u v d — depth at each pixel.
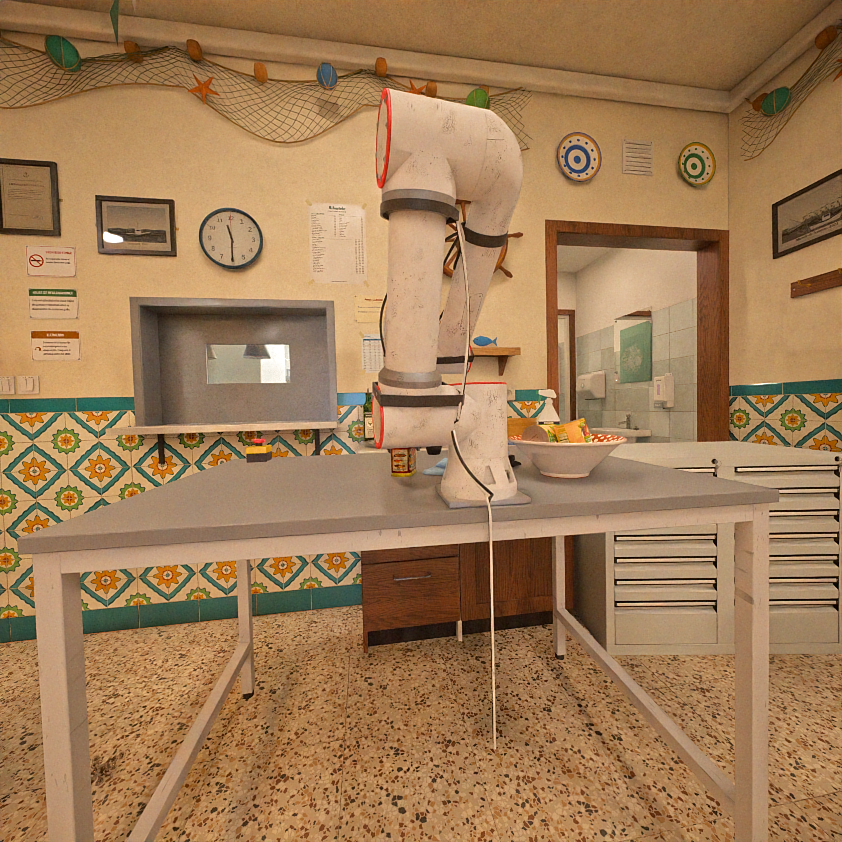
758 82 2.014
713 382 2.312
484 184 0.541
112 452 1.765
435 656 1.550
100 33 1.667
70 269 1.715
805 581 1.499
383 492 0.761
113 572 1.779
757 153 2.084
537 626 1.741
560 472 0.854
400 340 0.586
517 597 1.672
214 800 0.997
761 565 0.713
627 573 1.516
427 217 0.527
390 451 0.970
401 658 1.543
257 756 1.121
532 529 0.648
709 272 2.317
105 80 1.720
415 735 1.179
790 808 0.943
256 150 1.830
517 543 1.665
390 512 0.614
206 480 0.945
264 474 1.012
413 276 0.551
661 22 1.764
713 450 1.672
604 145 2.120
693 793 0.984
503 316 2.052
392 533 0.614
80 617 0.584
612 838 0.887
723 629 1.513
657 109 2.166
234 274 1.829
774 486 1.490
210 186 1.802
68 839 0.560
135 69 1.738
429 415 0.622
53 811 0.556
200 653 1.606
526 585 1.677
